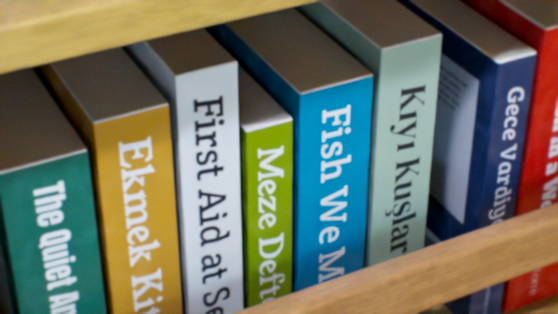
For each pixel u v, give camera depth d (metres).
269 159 0.511
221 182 0.505
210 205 0.509
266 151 0.508
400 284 0.543
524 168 0.601
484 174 0.588
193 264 0.522
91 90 0.478
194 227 0.511
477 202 0.601
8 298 0.507
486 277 0.572
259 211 0.525
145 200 0.490
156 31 0.401
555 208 0.584
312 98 0.505
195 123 0.482
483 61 0.562
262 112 0.510
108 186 0.476
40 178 0.458
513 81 0.562
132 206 0.488
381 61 0.514
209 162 0.496
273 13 0.568
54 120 0.481
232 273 0.536
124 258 0.500
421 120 0.545
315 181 0.532
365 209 0.557
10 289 0.494
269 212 0.528
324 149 0.524
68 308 0.499
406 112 0.538
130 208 0.488
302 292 0.528
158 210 0.496
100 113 0.462
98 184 0.476
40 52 0.383
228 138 0.494
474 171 0.596
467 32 0.577
